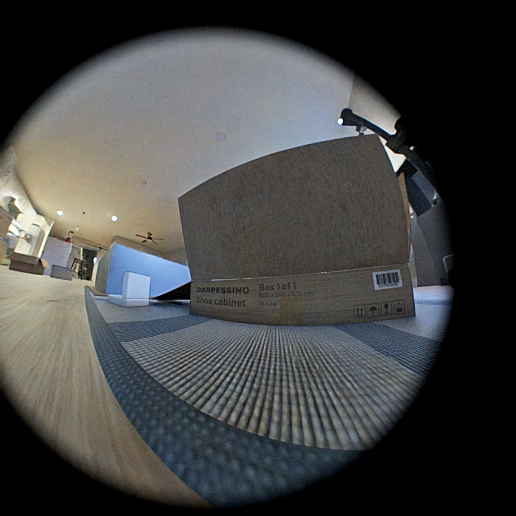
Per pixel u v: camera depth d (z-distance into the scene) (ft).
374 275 0.298
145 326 0.526
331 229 0.432
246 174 0.630
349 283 0.397
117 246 1.676
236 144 4.142
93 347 0.220
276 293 0.665
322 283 0.504
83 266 17.718
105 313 0.566
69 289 1.145
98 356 0.188
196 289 1.052
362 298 0.329
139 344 0.320
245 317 0.747
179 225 13.106
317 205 0.448
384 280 0.250
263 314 0.682
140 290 1.138
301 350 0.275
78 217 8.556
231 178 0.693
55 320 0.244
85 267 18.302
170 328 0.566
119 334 0.351
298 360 0.225
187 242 1.029
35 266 1.896
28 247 3.950
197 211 0.908
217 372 0.226
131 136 3.120
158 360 0.252
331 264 0.465
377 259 0.280
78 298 0.785
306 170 0.419
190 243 1.012
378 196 0.206
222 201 0.773
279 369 0.208
